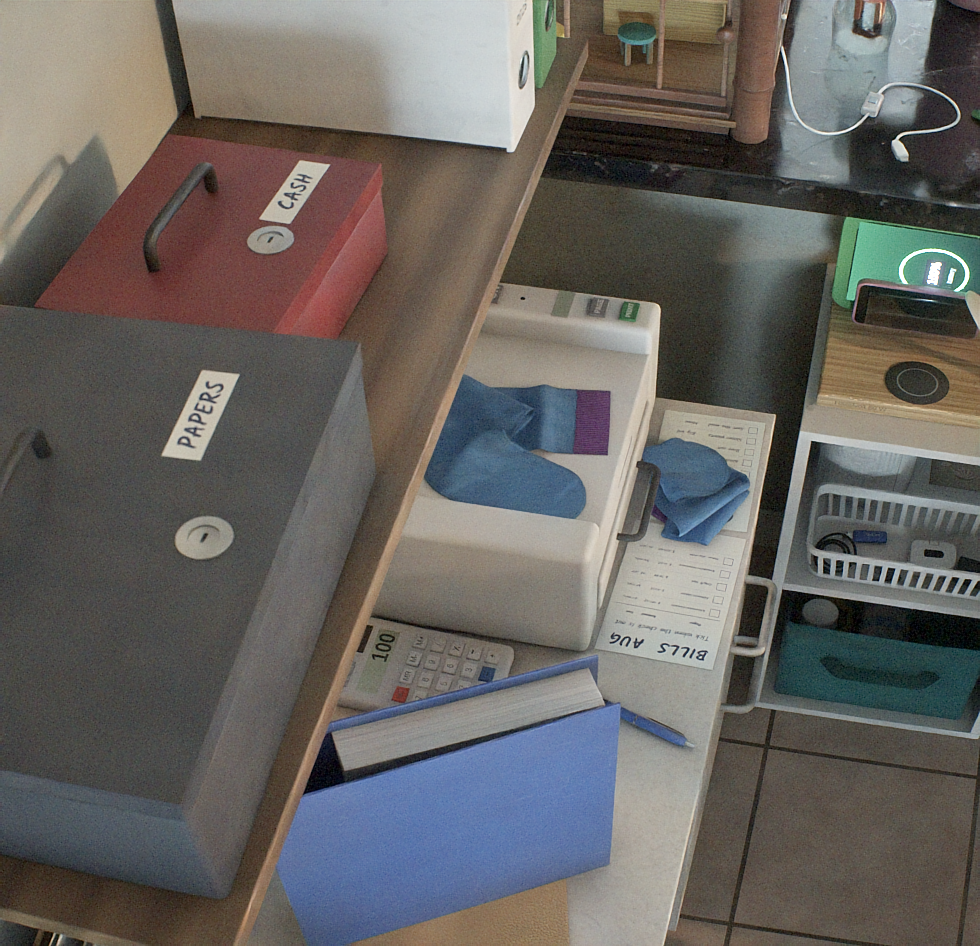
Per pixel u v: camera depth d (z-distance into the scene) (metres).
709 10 1.578
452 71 1.189
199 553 0.820
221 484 0.854
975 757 2.243
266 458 0.866
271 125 1.276
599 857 1.334
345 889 1.220
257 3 1.177
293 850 1.140
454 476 1.481
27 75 1.031
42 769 0.735
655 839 1.373
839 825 2.179
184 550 0.822
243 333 0.933
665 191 1.536
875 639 2.142
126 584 0.810
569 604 1.440
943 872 2.119
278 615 0.841
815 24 1.675
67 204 1.132
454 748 1.129
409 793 1.128
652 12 1.593
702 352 2.216
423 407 1.057
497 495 1.475
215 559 0.819
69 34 1.076
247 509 0.842
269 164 1.101
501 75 1.181
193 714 0.755
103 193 1.187
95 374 0.914
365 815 1.133
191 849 0.764
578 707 1.141
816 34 1.662
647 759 1.429
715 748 2.070
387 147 1.250
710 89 1.556
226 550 0.823
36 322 0.946
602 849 1.322
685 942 2.067
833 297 1.903
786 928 2.074
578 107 1.546
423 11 1.149
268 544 0.825
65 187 1.123
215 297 1.009
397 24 1.164
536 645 1.518
